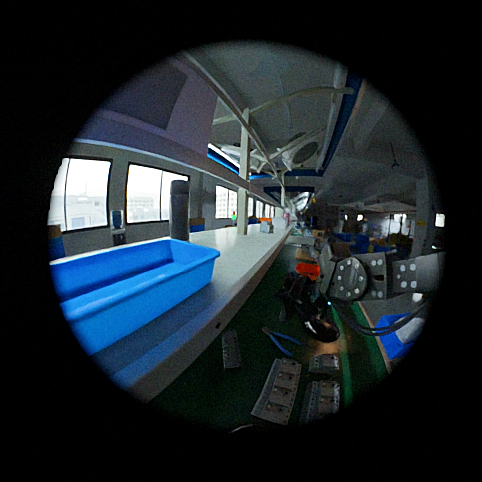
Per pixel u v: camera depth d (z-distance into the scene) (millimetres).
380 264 66
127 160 1505
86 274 57
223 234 534
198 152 227
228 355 226
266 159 717
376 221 7302
